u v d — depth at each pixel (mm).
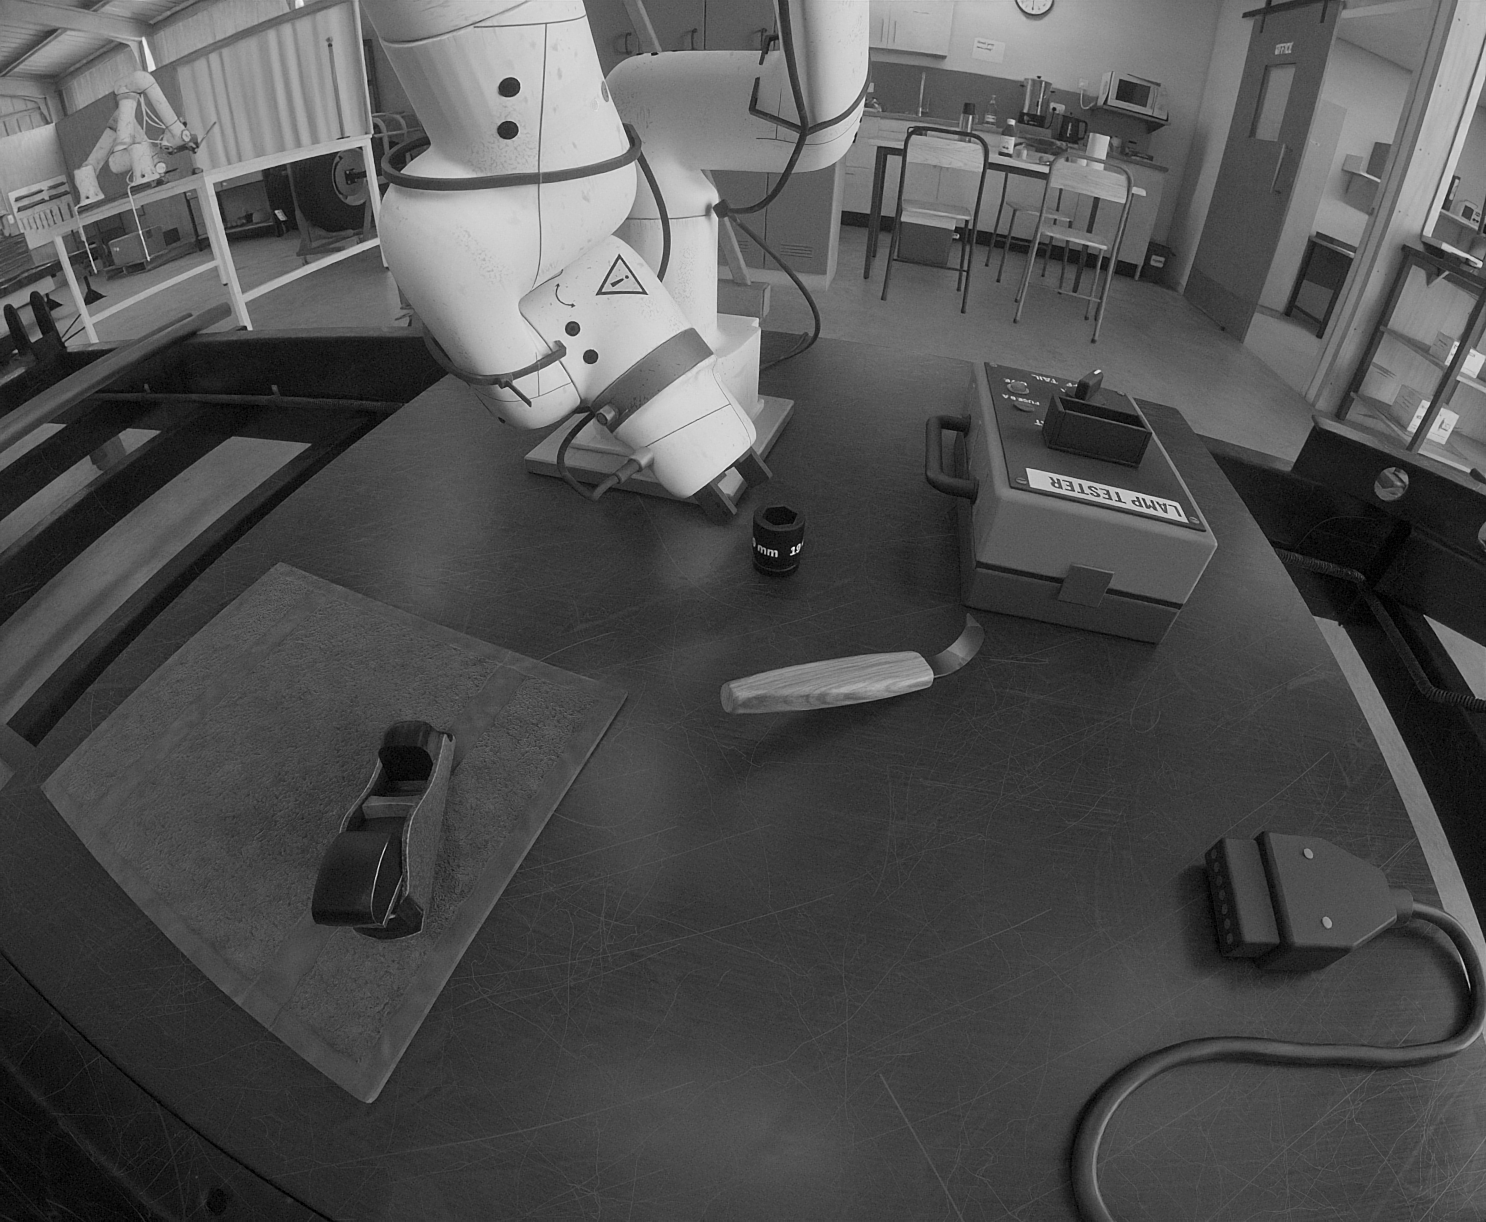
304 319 2790
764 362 552
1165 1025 208
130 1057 165
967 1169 175
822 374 658
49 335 933
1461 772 469
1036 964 232
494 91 184
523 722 311
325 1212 145
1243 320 3108
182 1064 170
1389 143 3096
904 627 379
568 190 235
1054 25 3496
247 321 2609
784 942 241
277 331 862
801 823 282
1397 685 600
